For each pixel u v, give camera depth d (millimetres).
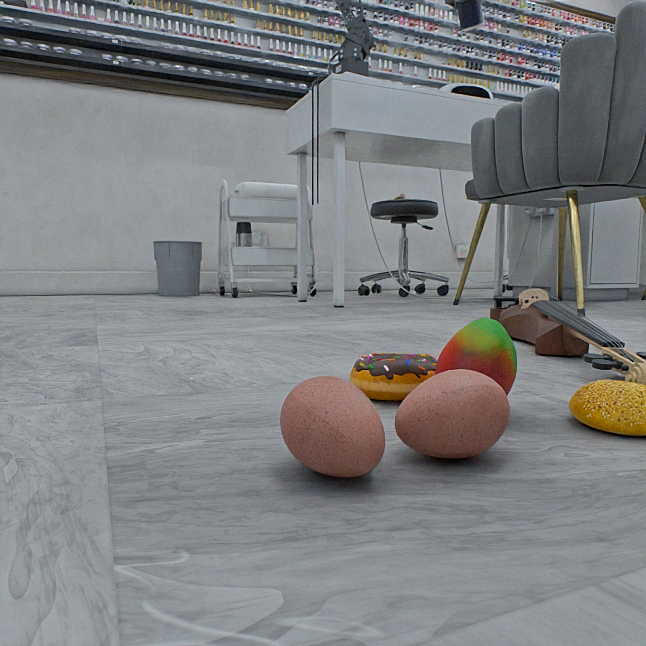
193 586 214
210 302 2105
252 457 362
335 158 1782
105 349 854
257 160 3008
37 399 523
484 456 365
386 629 189
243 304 1985
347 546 246
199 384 593
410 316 1478
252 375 645
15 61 2492
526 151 1603
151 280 2823
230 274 2423
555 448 382
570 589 213
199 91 2825
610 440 400
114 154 2708
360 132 1776
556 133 1528
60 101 2589
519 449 379
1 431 420
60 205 2632
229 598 207
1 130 2503
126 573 223
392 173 3364
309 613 198
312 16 3049
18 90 2515
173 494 302
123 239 2763
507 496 300
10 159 2528
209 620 194
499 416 339
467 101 1914
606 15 3935
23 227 2577
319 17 3034
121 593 210
